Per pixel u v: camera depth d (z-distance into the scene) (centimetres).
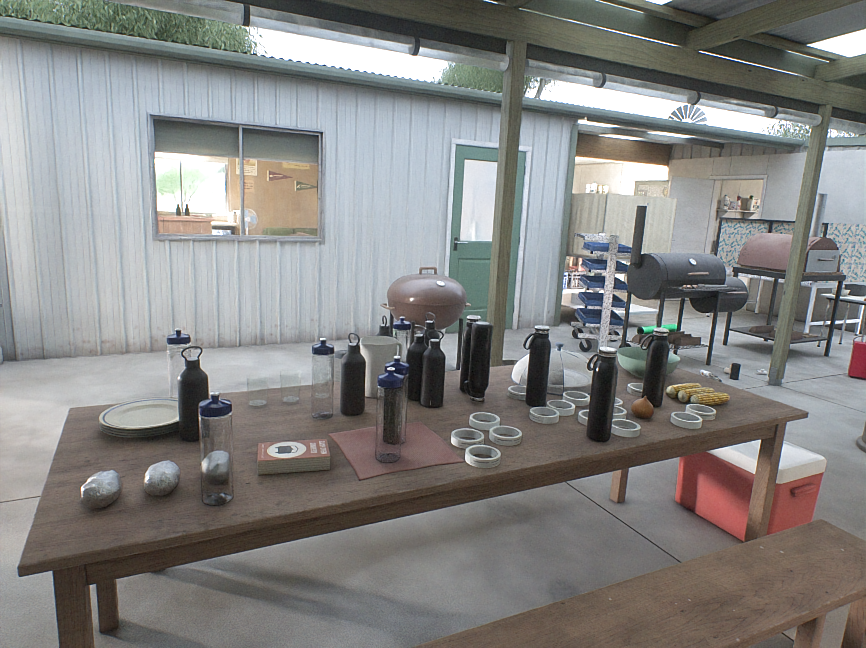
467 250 633.4
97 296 483.6
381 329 211.6
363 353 199.6
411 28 300.5
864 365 538.9
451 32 310.7
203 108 491.8
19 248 453.7
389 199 583.1
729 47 414.5
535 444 169.6
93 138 461.1
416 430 175.1
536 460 158.9
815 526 189.7
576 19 352.8
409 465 151.7
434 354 191.6
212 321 530.3
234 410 183.9
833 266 602.7
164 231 811.0
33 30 413.1
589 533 260.2
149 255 496.0
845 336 744.0
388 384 147.6
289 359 510.2
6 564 218.8
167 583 212.9
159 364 476.3
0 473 286.3
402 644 189.5
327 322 580.3
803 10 324.9
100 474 126.9
